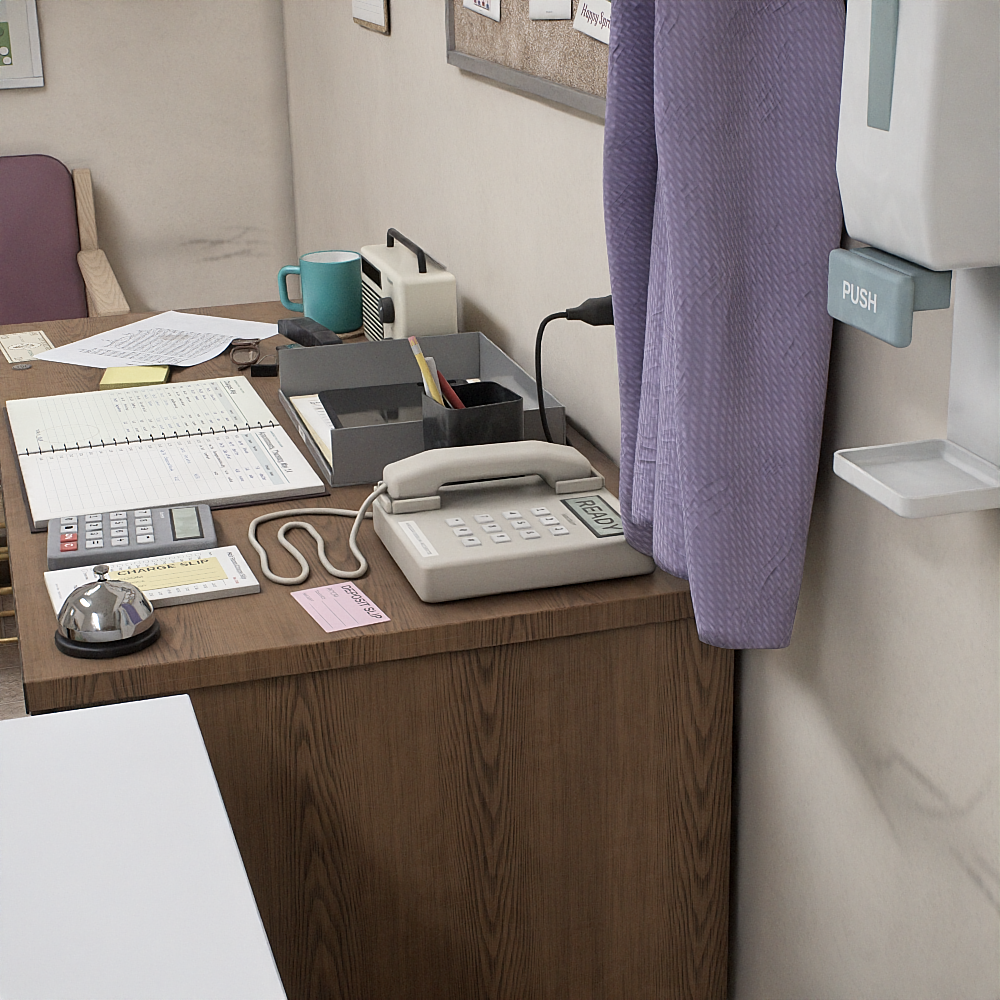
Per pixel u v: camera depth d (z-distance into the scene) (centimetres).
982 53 98.3
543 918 159.0
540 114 196.3
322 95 313.5
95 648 141.3
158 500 173.6
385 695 147.8
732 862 166.8
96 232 337.0
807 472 132.2
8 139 335.3
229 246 353.3
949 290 104.1
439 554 150.6
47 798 117.6
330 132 310.4
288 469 181.6
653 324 137.1
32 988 97.4
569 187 189.6
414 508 160.4
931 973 130.8
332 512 171.5
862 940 141.5
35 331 244.5
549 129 193.8
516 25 197.5
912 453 117.0
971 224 101.4
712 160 122.9
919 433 123.4
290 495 176.2
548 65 188.4
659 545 137.5
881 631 132.3
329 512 171.6
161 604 151.0
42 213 331.7
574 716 153.5
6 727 127.7
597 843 158.2
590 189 183.3
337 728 147.5
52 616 149.8
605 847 158.6
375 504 164.0
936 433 121.1
